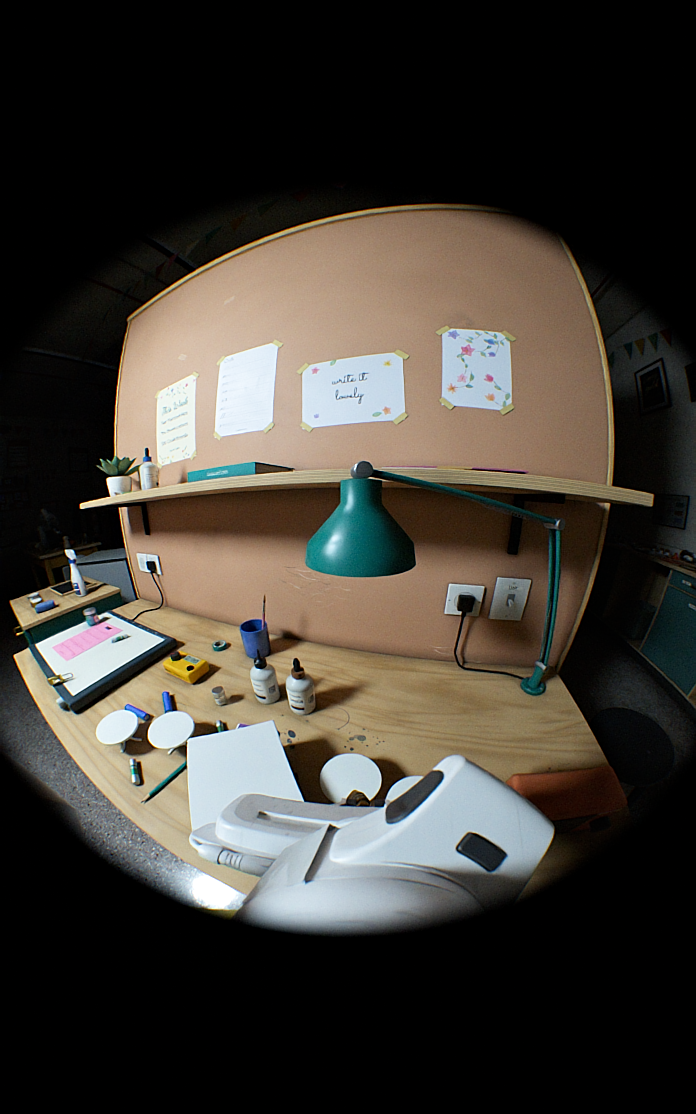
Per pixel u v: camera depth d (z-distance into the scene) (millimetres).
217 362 531
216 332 503
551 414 377
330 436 521
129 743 289
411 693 490
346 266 365
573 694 1086
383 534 247
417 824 53
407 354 421
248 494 620
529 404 385
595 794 138
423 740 366
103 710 341
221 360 527
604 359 285
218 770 230
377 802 155
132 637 582
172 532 747
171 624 741
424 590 564
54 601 661
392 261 336
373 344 431
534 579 483
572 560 445
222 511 660
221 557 708
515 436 415
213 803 182
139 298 1159
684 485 1044
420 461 487
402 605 590
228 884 112
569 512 422
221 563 714
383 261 341
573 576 453
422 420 460
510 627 528
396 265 339
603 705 930
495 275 290
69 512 3705
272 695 452
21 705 661
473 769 70
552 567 364
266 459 579
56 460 3169
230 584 727
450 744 350
